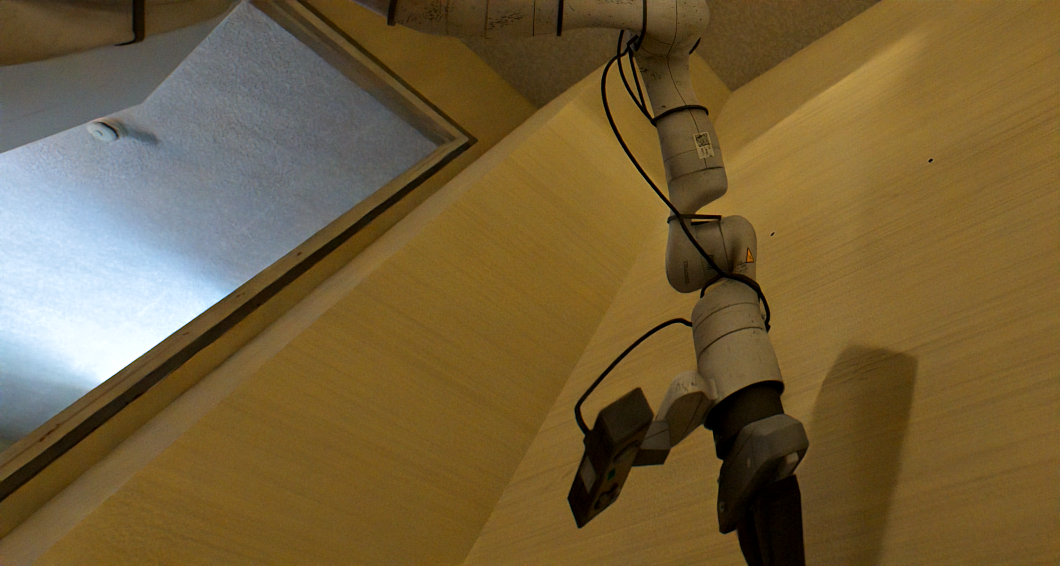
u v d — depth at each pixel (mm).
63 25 324
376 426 704
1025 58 923
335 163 2284
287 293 1223
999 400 463
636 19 560
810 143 1180
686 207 523
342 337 719
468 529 733
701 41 1934
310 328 696
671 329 884
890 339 591
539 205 1078
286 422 637
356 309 746
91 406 930
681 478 606
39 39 308
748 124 1575
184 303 2823
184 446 566
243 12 1919
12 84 1186
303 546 602
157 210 2461
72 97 1399
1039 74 854
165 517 535
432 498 717
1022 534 376
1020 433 431
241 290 1176
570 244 1096
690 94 619
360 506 655
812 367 626
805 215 930
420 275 834
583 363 969
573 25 526
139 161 2306
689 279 497
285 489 611
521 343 915
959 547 392
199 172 2331
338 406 682
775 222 975
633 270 1186
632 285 1123
